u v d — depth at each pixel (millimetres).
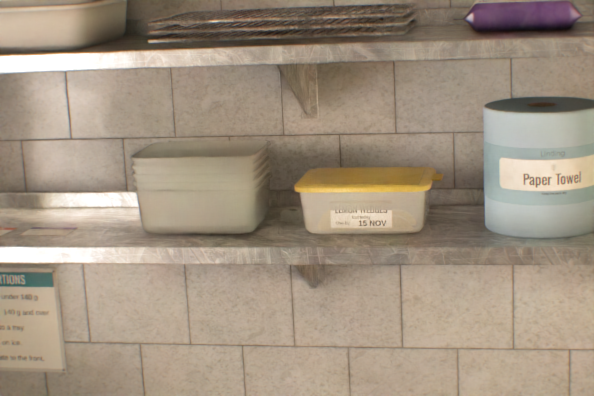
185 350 2300
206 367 2300
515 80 2074
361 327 2226
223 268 2248
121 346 2322
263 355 2274
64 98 2227
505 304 2168
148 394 2336
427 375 2225
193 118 2191
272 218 2097
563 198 1855
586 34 1780
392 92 2116
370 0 2087
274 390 2286
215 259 1925
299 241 1930
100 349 2332
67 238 2022
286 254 1902
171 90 2188
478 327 2187
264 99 2160
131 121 2214
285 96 2152
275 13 1943
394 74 2110
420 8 2075
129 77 2195
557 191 1852
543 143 1836
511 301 2165
